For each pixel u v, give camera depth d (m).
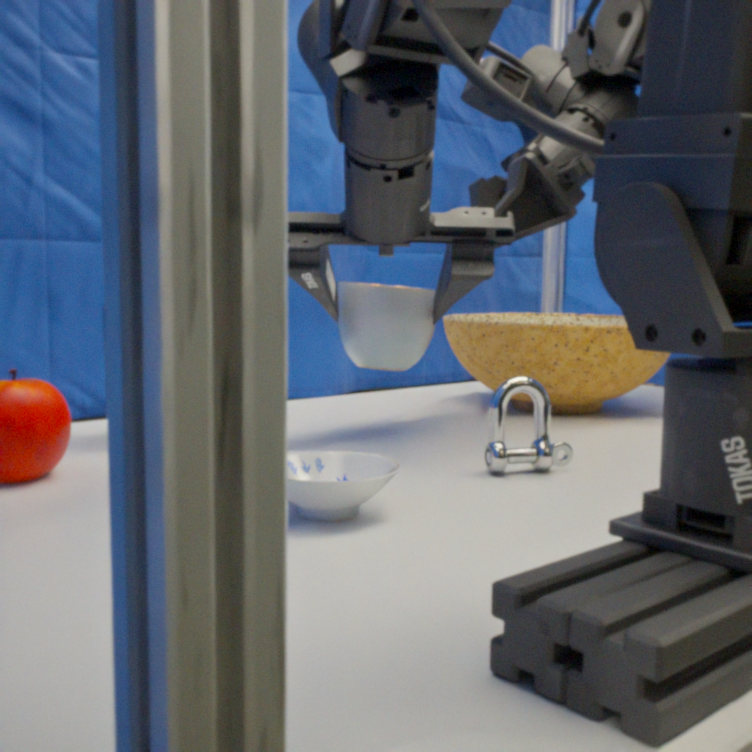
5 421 0.492
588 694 0.246
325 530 0.427
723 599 0.258
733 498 0.289
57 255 0.720
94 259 0.740
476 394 0.927
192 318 0.115
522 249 1.102
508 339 0.742
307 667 0.278
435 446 0.641
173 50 0.110
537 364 0.741
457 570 0.371
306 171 0.858
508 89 0.691
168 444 0.116
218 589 0.127
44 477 0.530
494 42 1.031
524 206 0.684
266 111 0.120
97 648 0.290
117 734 0.134
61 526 0.429
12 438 0.493
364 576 0.363
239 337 0.123
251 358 0.122
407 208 0.549
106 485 0.512
